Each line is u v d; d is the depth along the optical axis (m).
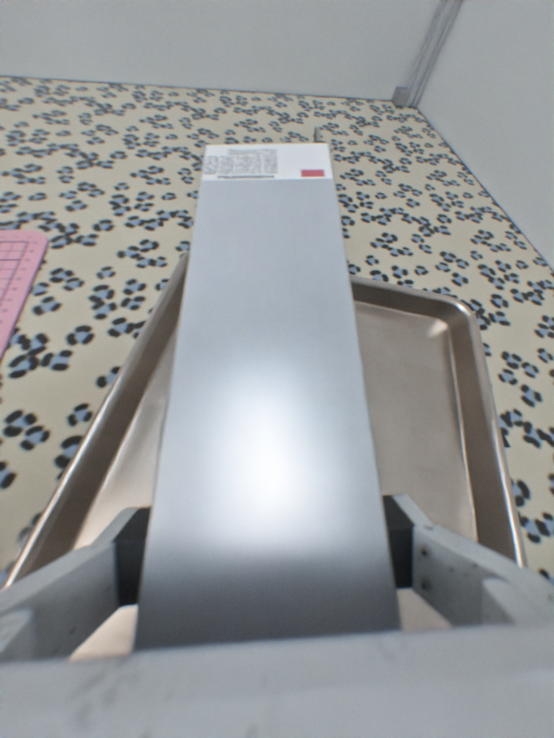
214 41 0.330
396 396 0.178
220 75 0.358
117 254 0.212
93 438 0.132
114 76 0.343
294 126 0.344
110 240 0.218
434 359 0.195
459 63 0.333
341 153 0.323
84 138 0.283
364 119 0.375
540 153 0.258
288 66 0.361
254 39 0.334
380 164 0.321
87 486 0.130
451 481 0.156
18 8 0.285
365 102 0.403
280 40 0.338
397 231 0.263
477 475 0.154
